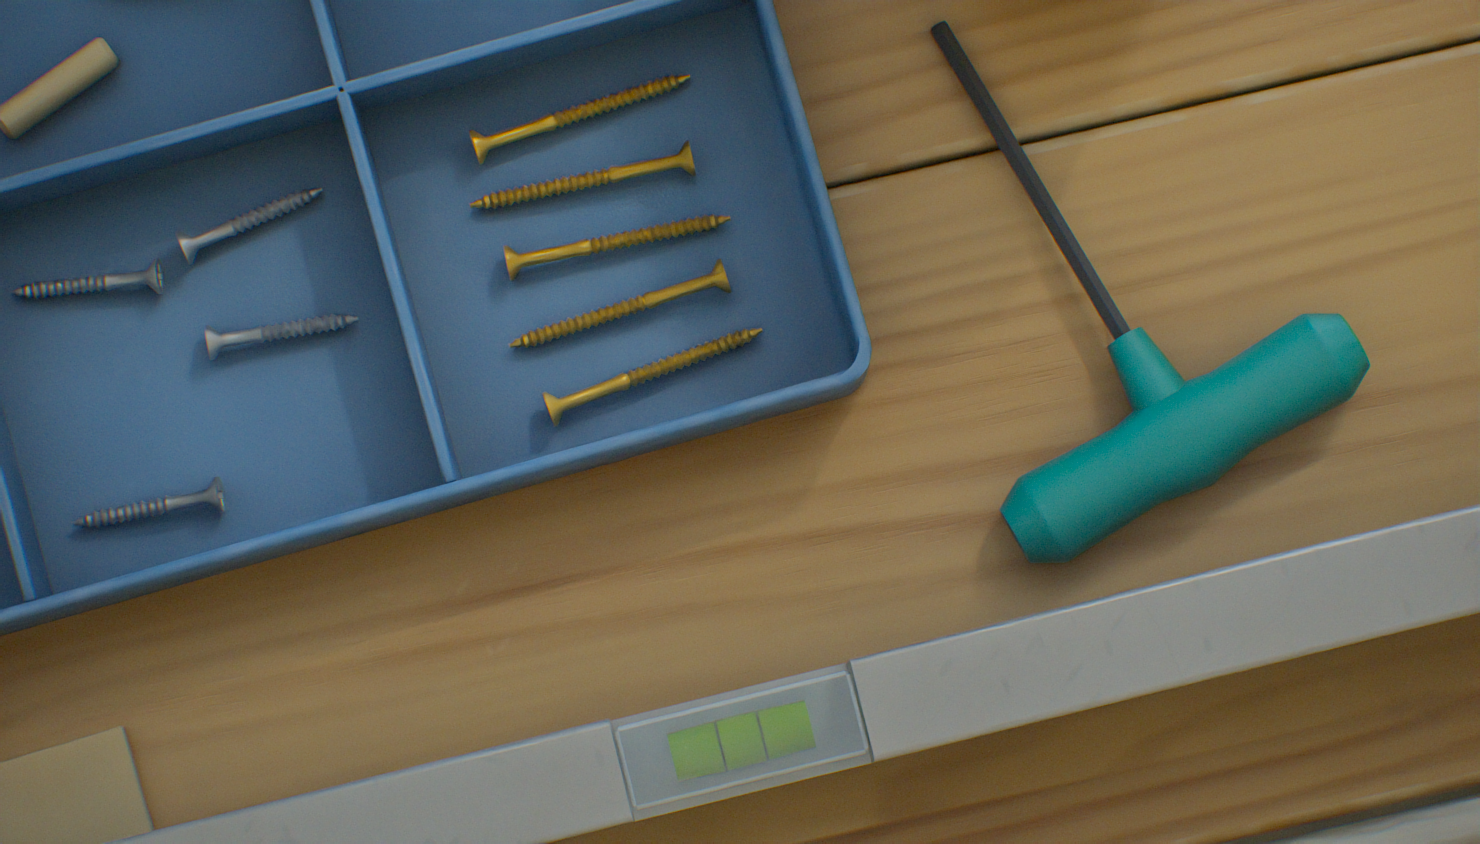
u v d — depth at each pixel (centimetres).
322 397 91.7
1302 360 89.7
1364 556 86.4
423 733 91.3
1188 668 86.2
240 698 91.4
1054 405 91.8
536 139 92.1
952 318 92.0
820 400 90.7
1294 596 86.3
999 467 91.7
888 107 92.4
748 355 91.7
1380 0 92.5
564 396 91.1
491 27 92.4
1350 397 90.5
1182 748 91.1
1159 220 92.1
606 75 92.2
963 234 92.2
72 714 91.4
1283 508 91.6
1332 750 91.1
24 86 92.3
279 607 91.6
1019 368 91.9
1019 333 91.9
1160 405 90.0
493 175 92.1
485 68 91.2
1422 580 86.3
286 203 91.5
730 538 91.6
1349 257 92.0
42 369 91.8
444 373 91.7
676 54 92.3
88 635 91.5
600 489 91.7
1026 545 90.0
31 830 90.8
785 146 92.0
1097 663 86.2
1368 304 91.9
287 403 91.7
